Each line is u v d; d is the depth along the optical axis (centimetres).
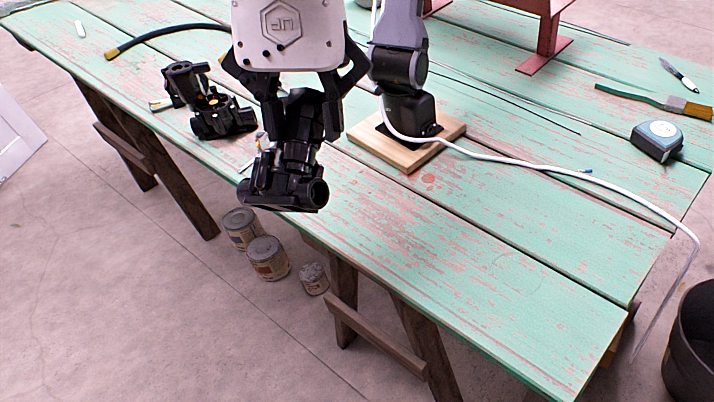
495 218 71.5
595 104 90.3
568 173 77.0
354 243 68.6
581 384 54.5
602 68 98.6
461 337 59.5
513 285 63.5
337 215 72.3
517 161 78.7
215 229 167.0
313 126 49.5
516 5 91.9
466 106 90.4
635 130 80.0
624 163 79.2
